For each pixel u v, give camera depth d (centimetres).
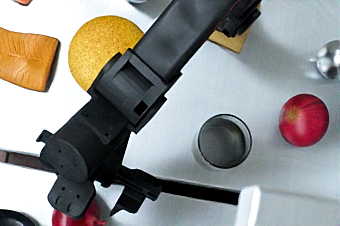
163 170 111.4
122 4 114.2
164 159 111.6
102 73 81.4
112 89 80.1
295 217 29.5
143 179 95.3
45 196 109.6
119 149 89.3
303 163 113.2
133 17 114.1
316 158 113.4
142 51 78.5
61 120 111.2
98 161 82.6
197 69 113.8
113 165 91.3
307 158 113.3
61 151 81.9
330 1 116.9
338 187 113.1
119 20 108.5
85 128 82.1
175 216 110.7
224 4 74.6
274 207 29.5
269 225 29.4
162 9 114.6
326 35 116.1
